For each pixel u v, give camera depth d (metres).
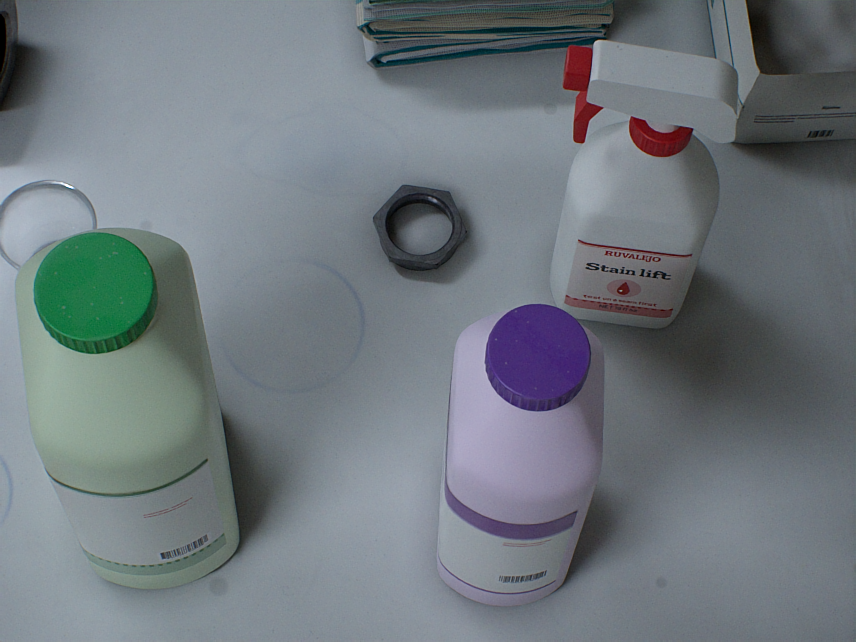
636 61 0.921
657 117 0.940
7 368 1.106
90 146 1.168
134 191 1.156
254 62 1.197
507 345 0.849
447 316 1.130
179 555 1.004
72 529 1.068
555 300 1.127
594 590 1.065
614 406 1.110
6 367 1.106
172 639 1.045
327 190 1.161
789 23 1.184
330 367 1.114
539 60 1.205
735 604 1.064
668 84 0.918
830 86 1.133
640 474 1.094
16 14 1.173
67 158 1.164
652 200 0.994
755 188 1.173
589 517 1.082
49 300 0.828
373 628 1.051
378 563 1.067
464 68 1.200
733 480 1.094
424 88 1.193
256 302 1.129
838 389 1.120
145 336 0.847
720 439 1.104
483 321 0.910
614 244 1.034
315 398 1.106
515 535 0.934
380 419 1.102
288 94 1.188
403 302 1.133
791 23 1.185
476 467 0.882
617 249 1.038
